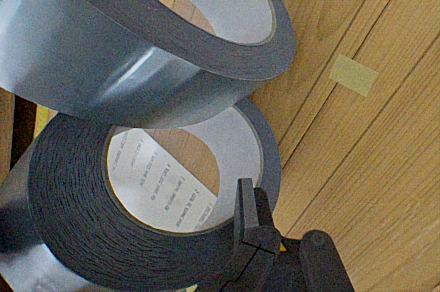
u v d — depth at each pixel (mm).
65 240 75
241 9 141
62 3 53
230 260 71
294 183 181
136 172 244
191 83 74
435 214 149
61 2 53
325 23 145
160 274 86
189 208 229
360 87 146
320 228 182
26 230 75
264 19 131
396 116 143
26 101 2048
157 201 243
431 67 131
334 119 158
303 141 169
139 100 76
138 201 253
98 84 69
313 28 149
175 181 227
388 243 165
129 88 71
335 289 67
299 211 185
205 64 72
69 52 61
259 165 148
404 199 153
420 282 163
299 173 177
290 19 146
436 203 147
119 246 82
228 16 145
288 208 188
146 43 60
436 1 123
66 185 81
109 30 57
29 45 61
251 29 135
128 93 73
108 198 86
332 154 164
